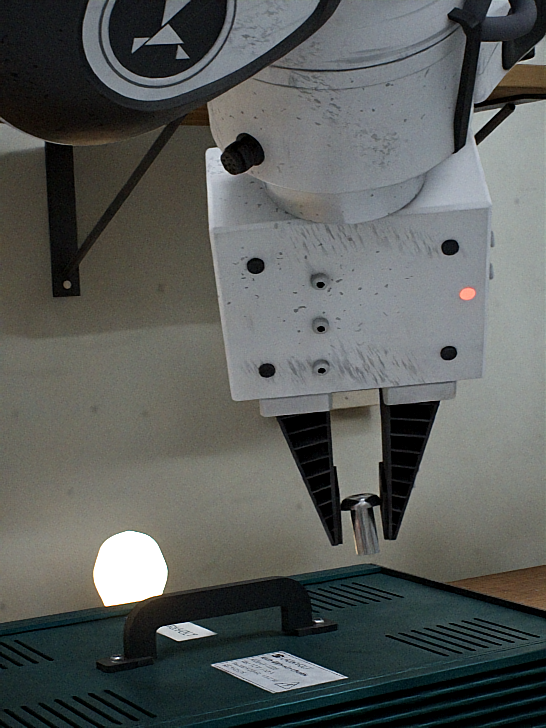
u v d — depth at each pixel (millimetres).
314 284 515
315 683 757
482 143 1480
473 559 1493
